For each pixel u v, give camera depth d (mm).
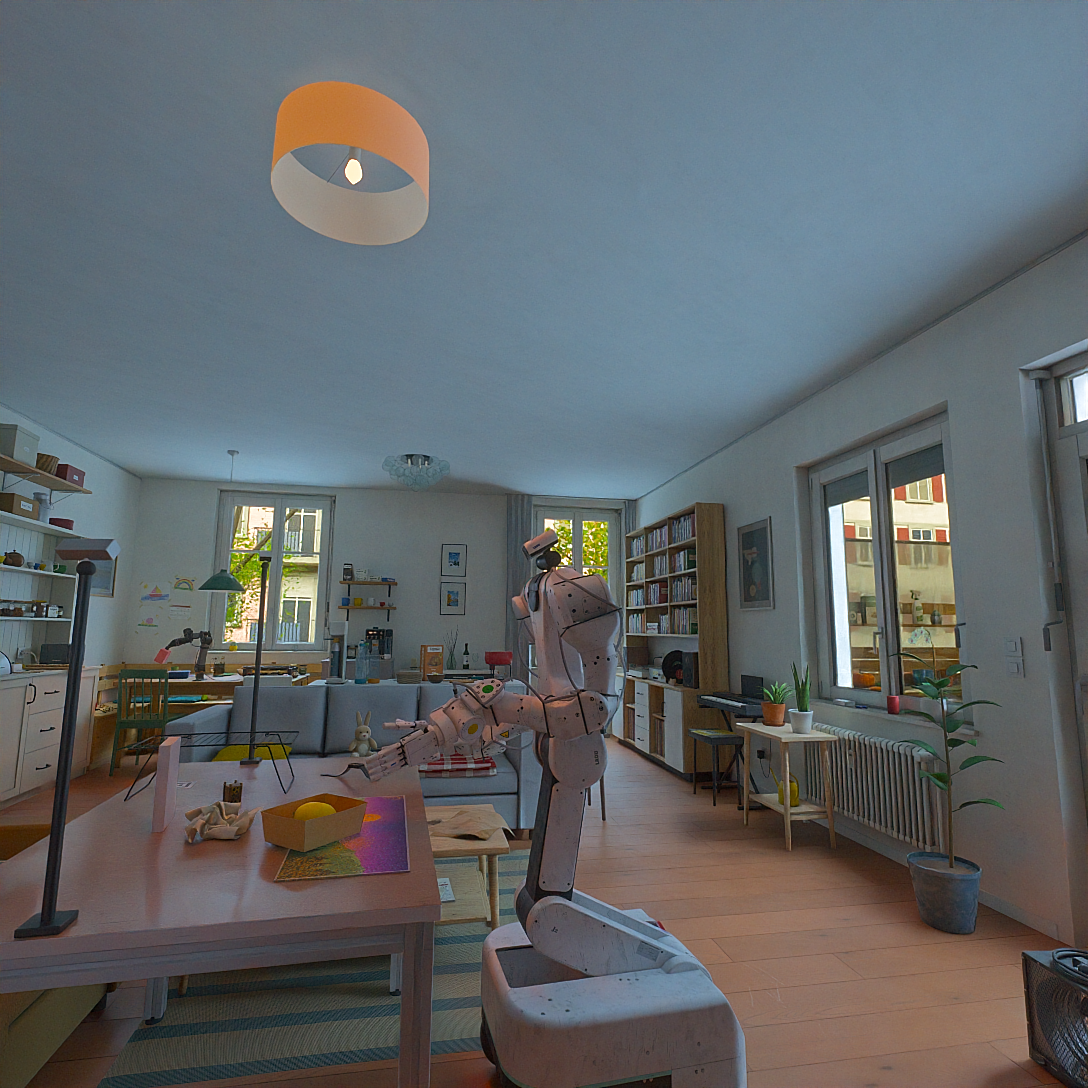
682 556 5905
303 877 1169
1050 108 2005
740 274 2954
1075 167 2256
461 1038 1938
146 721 5383
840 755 3851
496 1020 1549
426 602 7546
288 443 5747
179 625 7013
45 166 2305
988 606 2992
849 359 3858
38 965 939
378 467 6571
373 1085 1741
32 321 3485
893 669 3716
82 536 5529
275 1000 2124
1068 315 2665
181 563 7101
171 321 3468
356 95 1834
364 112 1835
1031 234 2636
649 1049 1457
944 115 2036
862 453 4074
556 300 3204
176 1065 1805
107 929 968
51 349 3837
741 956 2454
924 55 1825
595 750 1668
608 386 4325
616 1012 1459
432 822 2672
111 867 1216
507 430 5305
